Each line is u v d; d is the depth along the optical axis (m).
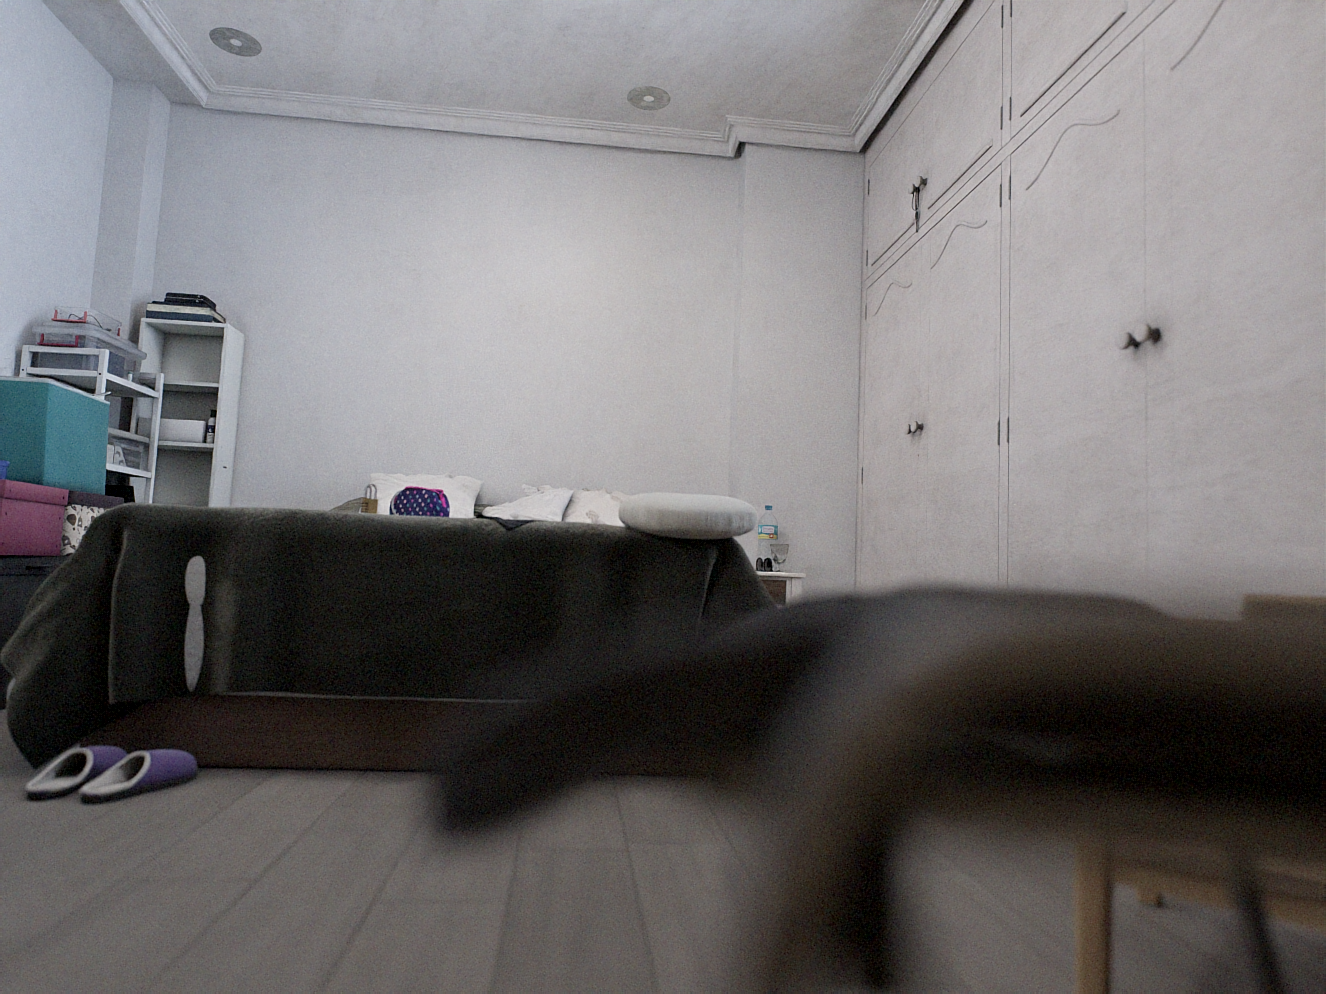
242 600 1.970
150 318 3.715
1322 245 1.540
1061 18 2.449
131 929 1.127
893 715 0.156
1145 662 0.147
